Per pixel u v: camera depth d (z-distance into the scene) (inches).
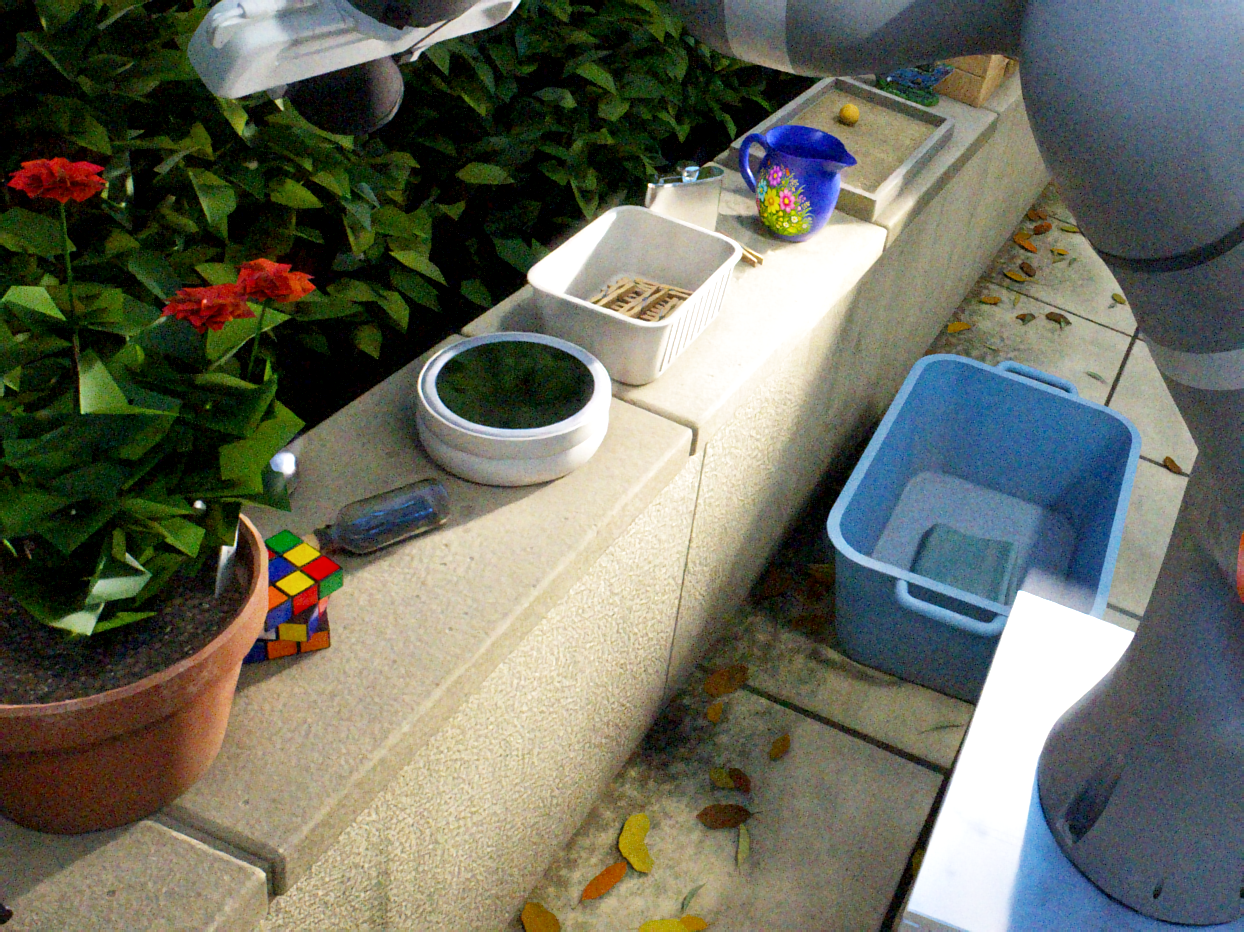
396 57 34.57
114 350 42.04
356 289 53.69
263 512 36.91
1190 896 39.22
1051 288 106.49
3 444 21.87
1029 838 40.66
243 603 27.68
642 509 43.38
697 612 59.39
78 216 40.90
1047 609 49.85
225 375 24.79
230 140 44.26
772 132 57.59
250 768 30.35
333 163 46.72
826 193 57.18
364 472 39.32
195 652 26.34
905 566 72.59
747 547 63.88
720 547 59.02
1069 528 79.59
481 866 44.55
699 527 54.61
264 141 46.20
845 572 62.15
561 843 52.47
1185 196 24.12
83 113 38.19
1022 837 40.62
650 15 63.42
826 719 62.51
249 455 25.71
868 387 77.88
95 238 41.21
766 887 54.08
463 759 39.55
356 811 31.50
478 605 36.28
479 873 44.62
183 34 40.89
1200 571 38.21
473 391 40.58
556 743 47.30
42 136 39.58
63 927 26.40
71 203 40.63
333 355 60.92
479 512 39.27
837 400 71.03
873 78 78.56
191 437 24.49
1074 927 38.43
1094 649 48.72
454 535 38.21
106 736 25.44
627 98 65.30
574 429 40.44
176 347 25.15
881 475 70.36
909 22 25.54
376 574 36.19
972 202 88.52
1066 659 47.85
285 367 53.79
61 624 24.05
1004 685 45.86
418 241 57.37
